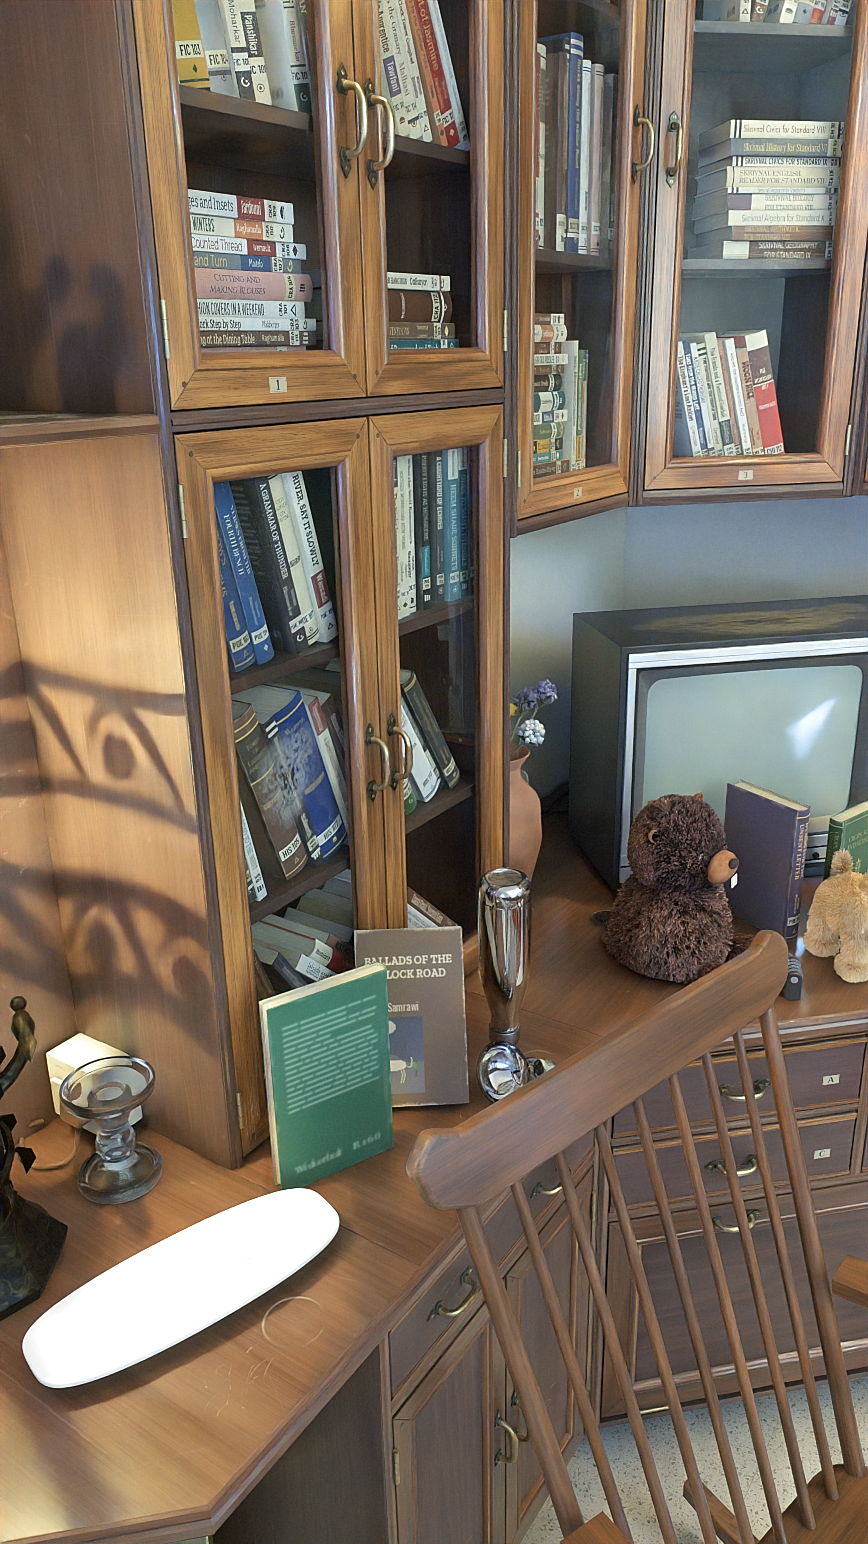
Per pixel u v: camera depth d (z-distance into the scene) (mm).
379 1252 1199
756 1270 1344
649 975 1689
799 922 1864
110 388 1052
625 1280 1742
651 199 1745
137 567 1105
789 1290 1383
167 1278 1150
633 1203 1692
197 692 1140
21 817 1293
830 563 2291
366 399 1275
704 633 1850
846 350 1888
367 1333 1104
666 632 1861
